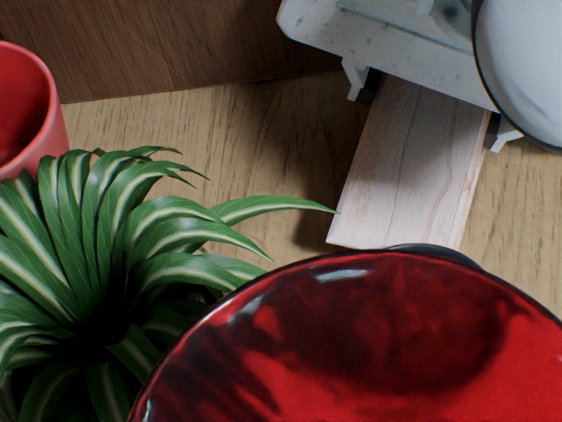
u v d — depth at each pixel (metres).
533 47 0.373
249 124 0.738
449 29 0.562
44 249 0.510
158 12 0.690
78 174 0.499
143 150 0.555
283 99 0.745
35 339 0.494
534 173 0.689
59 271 0.518
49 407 0.468
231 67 0.737
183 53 0.723
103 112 0.761
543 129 0.389
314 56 0.730
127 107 0.760
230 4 0.686
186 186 0.719
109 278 0.517
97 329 0.546
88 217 0.499
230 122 0.741
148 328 0.481
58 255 0.513
